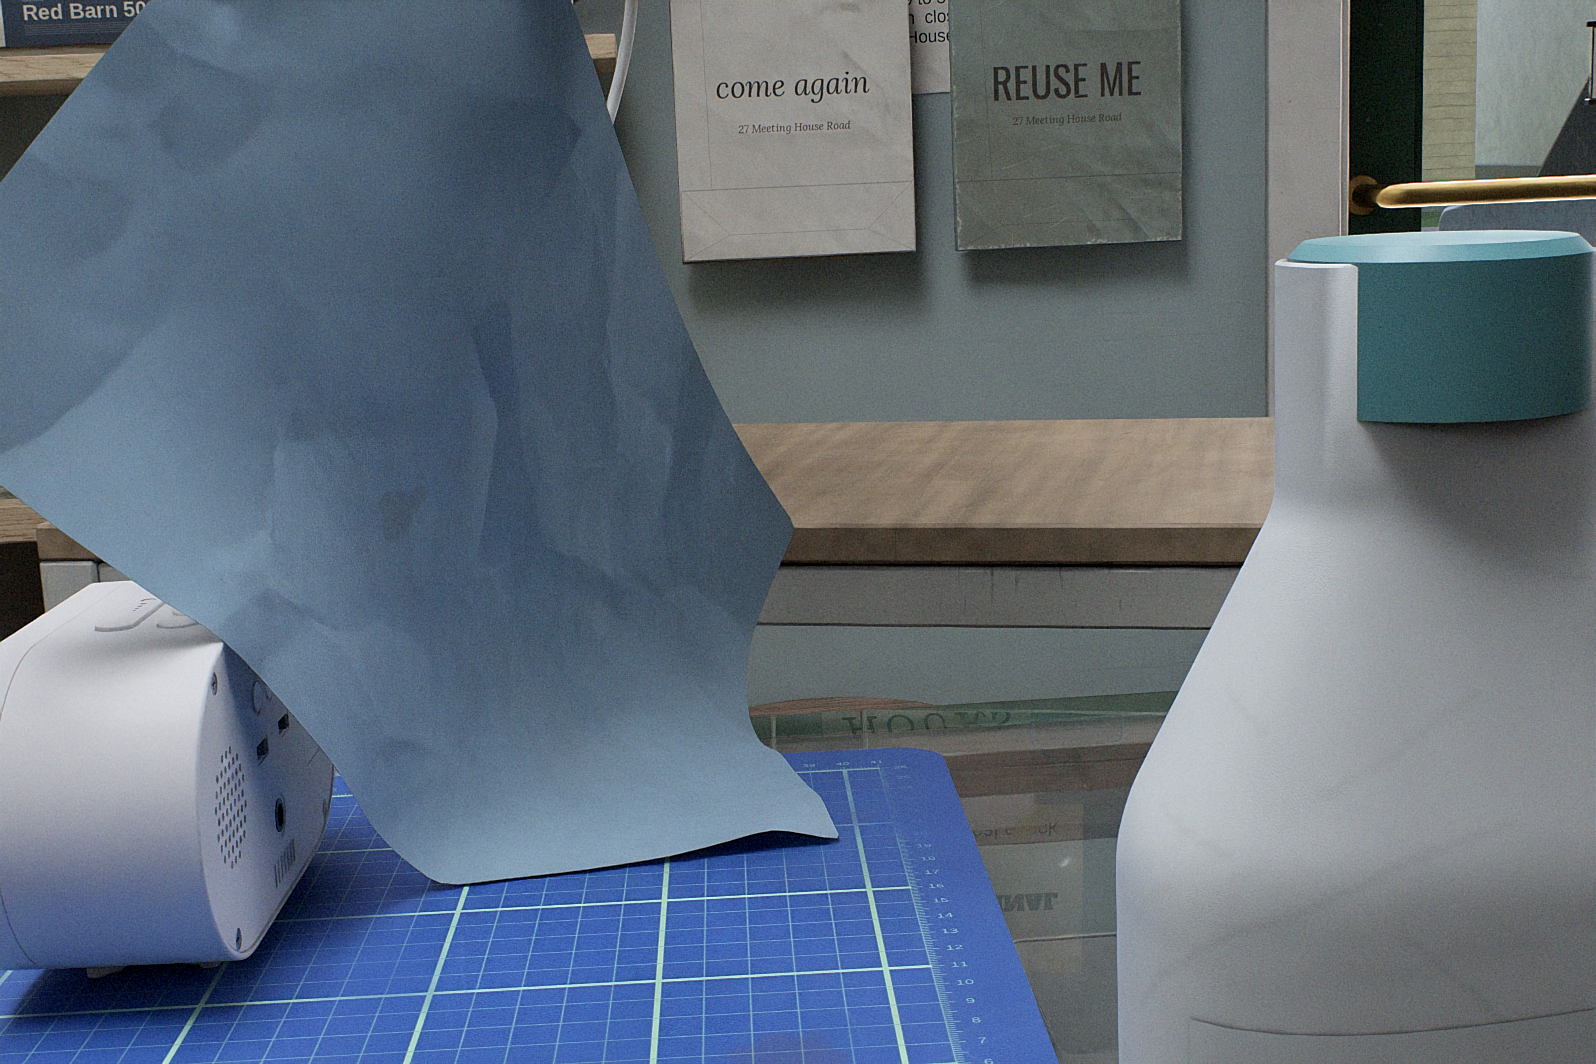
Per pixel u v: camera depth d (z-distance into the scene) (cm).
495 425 55.7
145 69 47.3
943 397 204.5
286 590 48.0
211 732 44.2
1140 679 211.2
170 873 43.0
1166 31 195.4
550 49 55.4
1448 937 20.3
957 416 204.9
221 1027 44.1
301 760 52.3
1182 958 21.0
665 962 46.6
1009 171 196.6
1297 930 20.3
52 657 44.8
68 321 44.8
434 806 53.2
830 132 192.8
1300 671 20.6
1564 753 20.6
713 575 67.3
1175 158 197.6
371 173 51.4
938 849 53.3
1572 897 20.5
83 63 163.9
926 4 197.4
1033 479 89.7
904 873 51.7
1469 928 20.3
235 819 45.8
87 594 50.9
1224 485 86.2
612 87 103.0
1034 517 80.7
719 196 193.1
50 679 44.1
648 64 196.6
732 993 44.8
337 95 50.8
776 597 82.3
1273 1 198.8
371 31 51.5
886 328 202.8
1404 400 20.2
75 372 44.6
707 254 193.9
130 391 45.7
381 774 50.8
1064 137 196.4
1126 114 196.5
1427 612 20.5
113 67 46.7
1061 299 203.7
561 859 53.5
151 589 44.3
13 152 193.5
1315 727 20.4
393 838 50.9
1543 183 213.7
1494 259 19.8
